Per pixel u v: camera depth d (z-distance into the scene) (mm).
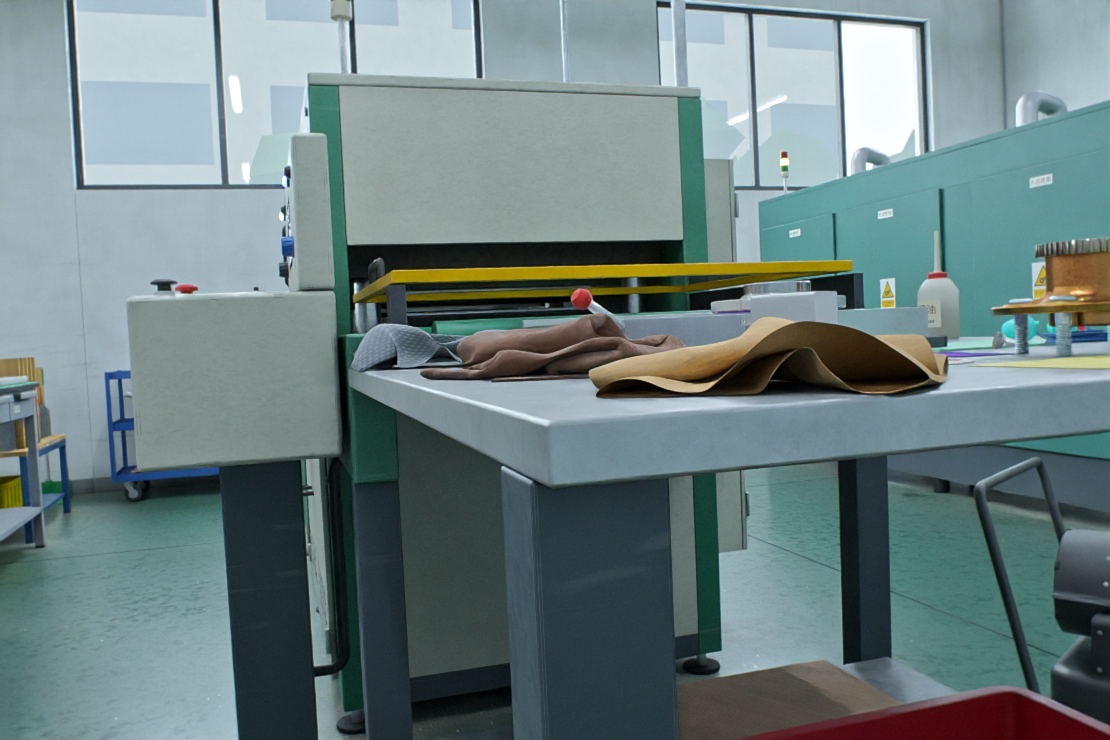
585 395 527
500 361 748
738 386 517
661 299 2450
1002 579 1636
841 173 7660
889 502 4478
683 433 403
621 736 432
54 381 5855
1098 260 721
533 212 2182
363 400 1376
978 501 1659
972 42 7923
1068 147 3751
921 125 7894
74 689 2455
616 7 6926
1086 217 3667
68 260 5858
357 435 1375
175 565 3844
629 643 431
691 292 2312
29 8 5741
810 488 4960
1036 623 2628
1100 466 3693
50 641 2879
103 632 2954
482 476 2164
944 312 1377
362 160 2059
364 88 2055
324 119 2031
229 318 1344
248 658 1596
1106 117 3568
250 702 1599
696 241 2312
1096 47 7111
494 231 2155
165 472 5569
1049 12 7519
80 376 5901
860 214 5083
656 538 434
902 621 2711
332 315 1389
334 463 1691
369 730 1414
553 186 2195
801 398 437
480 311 2447
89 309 5905
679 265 1530
